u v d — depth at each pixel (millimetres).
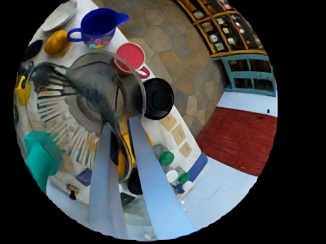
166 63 1431
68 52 270
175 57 1482
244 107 1452
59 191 260
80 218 188
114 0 1000
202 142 1630
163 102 317
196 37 1639
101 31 297
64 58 268
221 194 779
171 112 449
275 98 742
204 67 1761
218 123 1672
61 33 195
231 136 1323
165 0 1310
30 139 169
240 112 1464
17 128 170
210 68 1842
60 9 169
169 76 1469
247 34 943
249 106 1365
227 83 2192
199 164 589
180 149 495
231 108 1684
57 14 183
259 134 901
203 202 856
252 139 976
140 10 1182
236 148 1121
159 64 1390
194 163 563
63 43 222
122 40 338
